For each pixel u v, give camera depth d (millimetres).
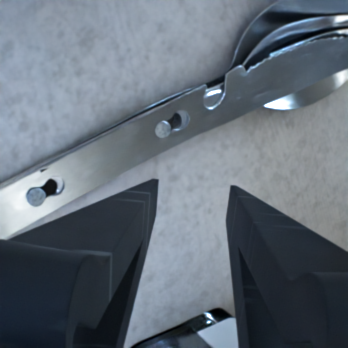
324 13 225
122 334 119
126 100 204
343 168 271
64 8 183
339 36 229
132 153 201
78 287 76
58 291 73
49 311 72
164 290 236
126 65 200
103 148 196
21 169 191
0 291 73
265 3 222
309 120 251
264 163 244
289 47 223
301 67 221
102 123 201
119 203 123
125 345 234
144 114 200
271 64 214
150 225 141
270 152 244
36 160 193
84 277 79
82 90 194
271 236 111
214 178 233
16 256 76
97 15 189
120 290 122
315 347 76
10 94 182
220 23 214
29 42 180
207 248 241
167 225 228
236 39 220
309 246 107
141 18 198
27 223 193
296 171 255
